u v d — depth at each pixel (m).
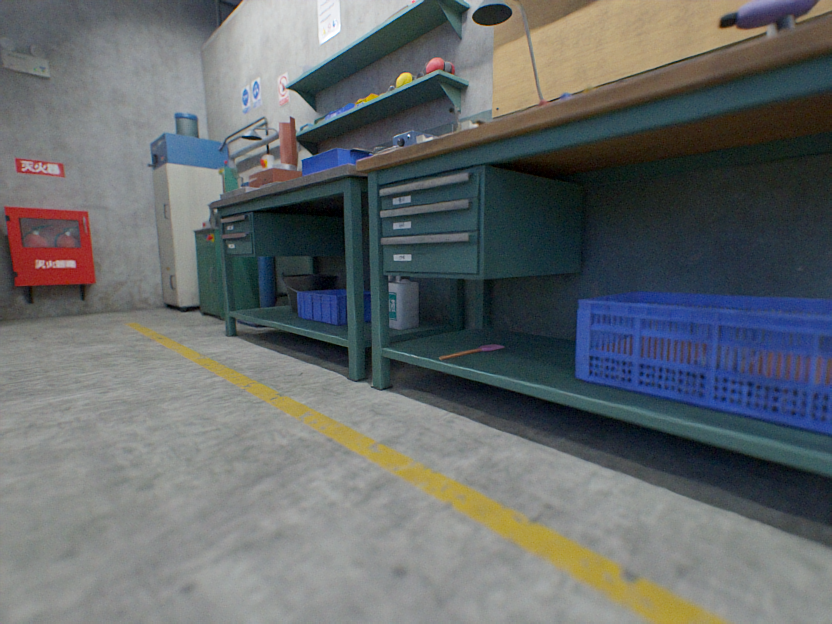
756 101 0.753
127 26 4.026
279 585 0.667
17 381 1.806
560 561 0.713
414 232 1.414
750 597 0.645
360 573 0.689
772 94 0.737
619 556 0.725
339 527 0.804
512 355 1.465
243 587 0.665
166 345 2.495
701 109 0.809
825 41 0.665
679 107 0.834
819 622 0.606
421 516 0.834
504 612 0.614
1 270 3.602
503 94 1.858
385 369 1.620
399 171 1.430
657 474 0.990
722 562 0.715
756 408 0.890
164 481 0.981
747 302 1.184
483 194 1.206
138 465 1.059
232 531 0.798
